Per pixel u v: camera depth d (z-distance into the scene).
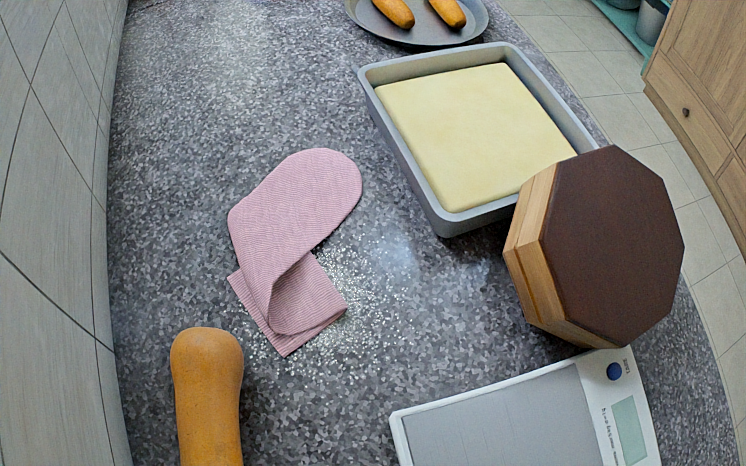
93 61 0.460
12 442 0.172
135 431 0.346
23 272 0.246
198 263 0.424
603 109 1.742
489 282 0.416
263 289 0.383
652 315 0.317
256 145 0.490
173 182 0.468
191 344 0.328
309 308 0.396
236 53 0.567
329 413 0.361
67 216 0.342
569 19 2.082
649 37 1.787
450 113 0.468
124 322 0.394
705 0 1.138
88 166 0.415
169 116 0.514
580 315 0.310
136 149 0.491
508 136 0.455
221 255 0.428
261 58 0.561
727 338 1.236
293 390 0.370
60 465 0.215
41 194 0.295
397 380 0.375
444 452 0.322
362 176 0.470
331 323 0.396
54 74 0.337
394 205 0.454
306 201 0.452
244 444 0.347
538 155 0.444
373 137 0.495
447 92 0.483
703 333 0.383
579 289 0.313
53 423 0.228
